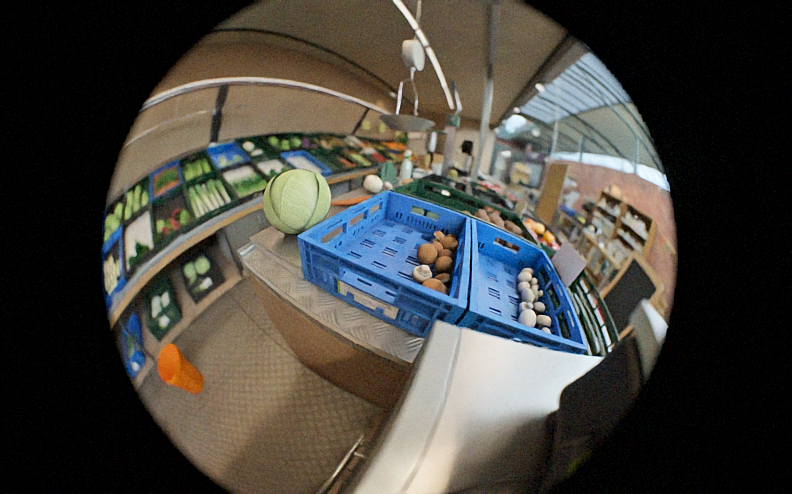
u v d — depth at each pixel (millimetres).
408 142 5568
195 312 792
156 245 402
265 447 315
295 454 347
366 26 663
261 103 1183
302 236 290
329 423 544
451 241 485
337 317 302
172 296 688
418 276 376
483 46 703
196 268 1023
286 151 1722
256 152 1397
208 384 444
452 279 360
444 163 1305
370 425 568
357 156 2827
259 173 1354
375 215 556
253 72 731
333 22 517
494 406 93
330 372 575
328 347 379
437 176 1223
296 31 510
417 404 102
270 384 633
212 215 848
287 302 343
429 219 578
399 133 5112
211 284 999
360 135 3721
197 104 455
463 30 537
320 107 2019
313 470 295
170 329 533
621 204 1143
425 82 2239
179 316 653
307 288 341
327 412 593
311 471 286
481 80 1568
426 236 589
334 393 688
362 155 2891
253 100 1053
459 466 52
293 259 348
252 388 572
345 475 309
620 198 1132
